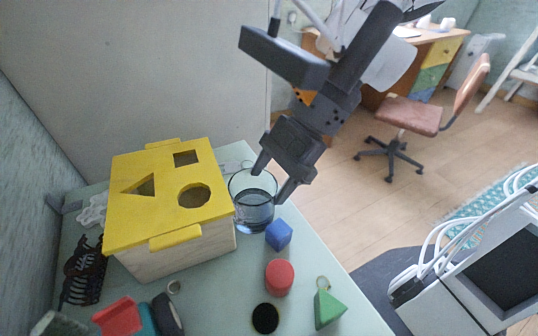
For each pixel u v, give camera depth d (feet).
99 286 1.029
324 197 4.696
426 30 5.583
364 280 2.973
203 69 1.842
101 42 1.432
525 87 7.807
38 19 1.245
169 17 1.524
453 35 5.357
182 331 0.901
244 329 0.977
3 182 1.026
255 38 0.799
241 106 2.241
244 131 2.457
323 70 0.675
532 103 7.763
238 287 1.098
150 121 1.891
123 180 1.082
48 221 1.250
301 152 1.074
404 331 2.579
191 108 1.998
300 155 1.077
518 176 1.746
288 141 1.132
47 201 1.276
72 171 1.762
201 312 1.018
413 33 5.089
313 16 0.693
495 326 1.273
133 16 1.431
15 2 1.171
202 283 1.107
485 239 1.358
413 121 4.379
